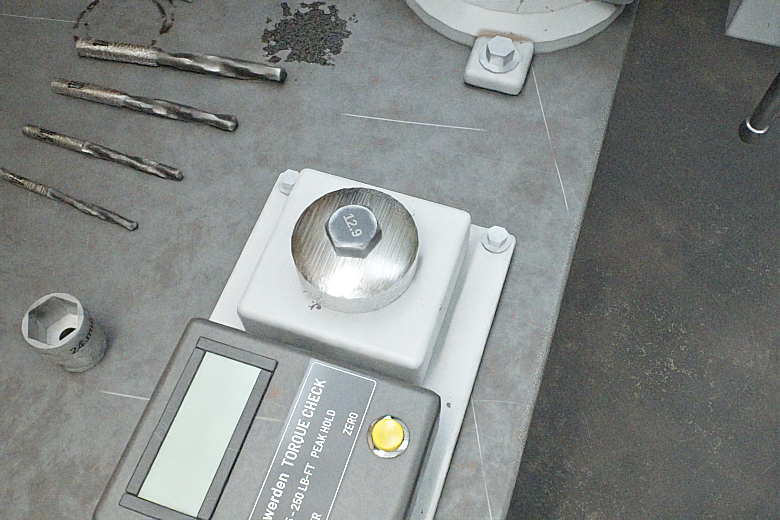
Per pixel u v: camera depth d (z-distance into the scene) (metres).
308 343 0.385
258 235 0.444
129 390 0.414
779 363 1.357
